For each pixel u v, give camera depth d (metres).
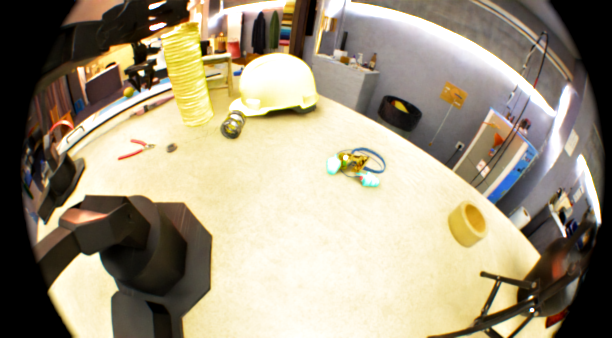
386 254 0.264
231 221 0.266
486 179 0.987
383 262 0.253
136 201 0.163
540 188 0.688
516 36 0.490
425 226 0.313
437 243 0.286
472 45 0.965
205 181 0.311
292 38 1.750
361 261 0.252
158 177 0.291
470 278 0.227
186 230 0.225
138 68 0.347
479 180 1.059
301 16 1.509
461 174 1.265
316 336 0.165
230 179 0.325
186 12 0.131
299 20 1.554
